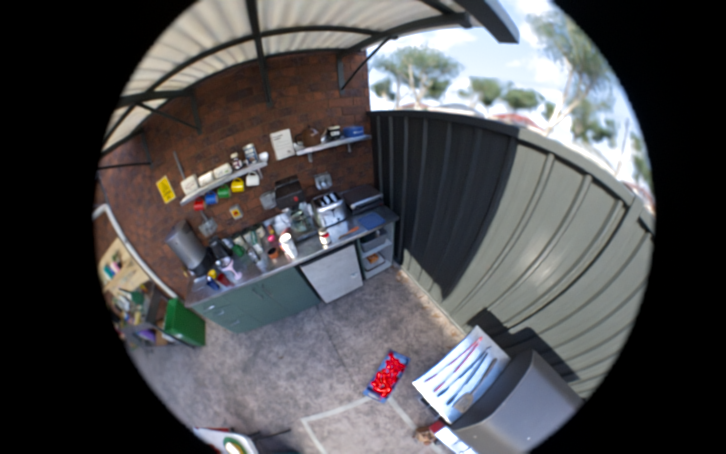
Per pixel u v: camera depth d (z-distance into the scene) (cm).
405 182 132.0
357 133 121.2
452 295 126.2
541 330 47.7
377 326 143.5
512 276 68.5
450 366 49.5
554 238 41.4
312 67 86.9
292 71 81.4
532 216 51.8
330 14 29.2
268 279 103.6
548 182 40.4
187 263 72.7
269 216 136.6
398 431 52.4
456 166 83.3
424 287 166.5
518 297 65.4
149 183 42.7
